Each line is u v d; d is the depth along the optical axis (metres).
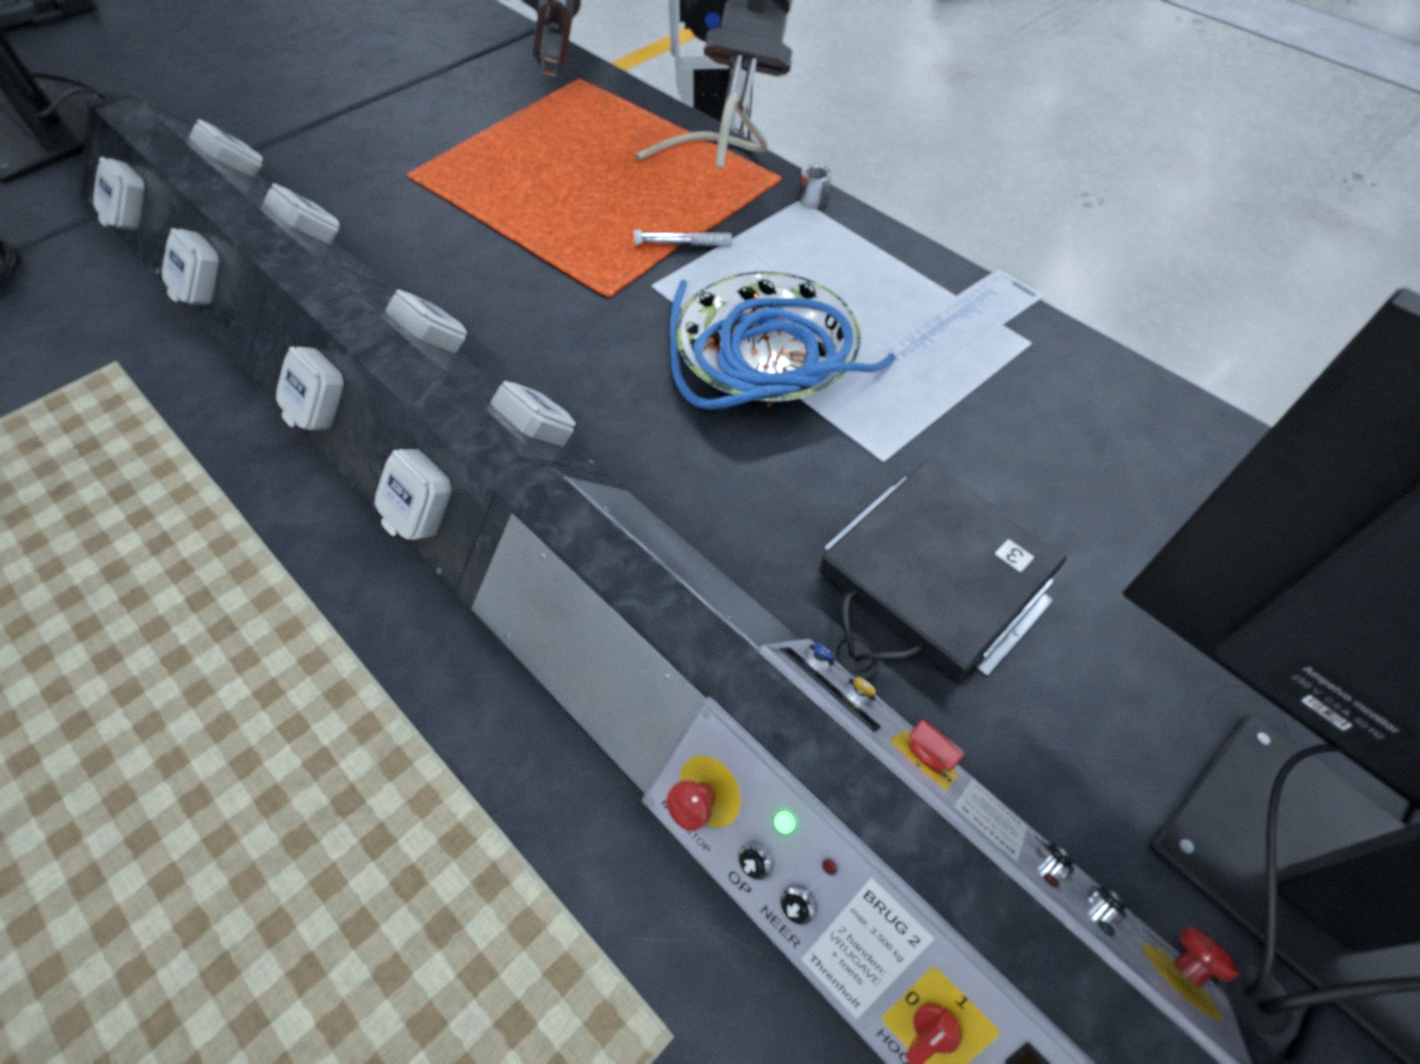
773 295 1.052
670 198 1.207
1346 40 3.562
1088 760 0.737
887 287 1.102
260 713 0.756
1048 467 0.928
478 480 0.786
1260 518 0.549
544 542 0.746
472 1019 0.620
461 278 1.108
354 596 0.828
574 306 1.077
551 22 1.268
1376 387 0.449
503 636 0.792
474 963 0.641
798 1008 0.626
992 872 0.584
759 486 0.910
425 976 0.636
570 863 0.685
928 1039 0.549
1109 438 0.954
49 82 1.367
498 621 0.794
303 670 0.781
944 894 0.576
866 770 0.625
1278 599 0.551
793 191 1.226
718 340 1.017
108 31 1.492
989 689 0.775
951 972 0.561
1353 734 0.562
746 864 0.633
